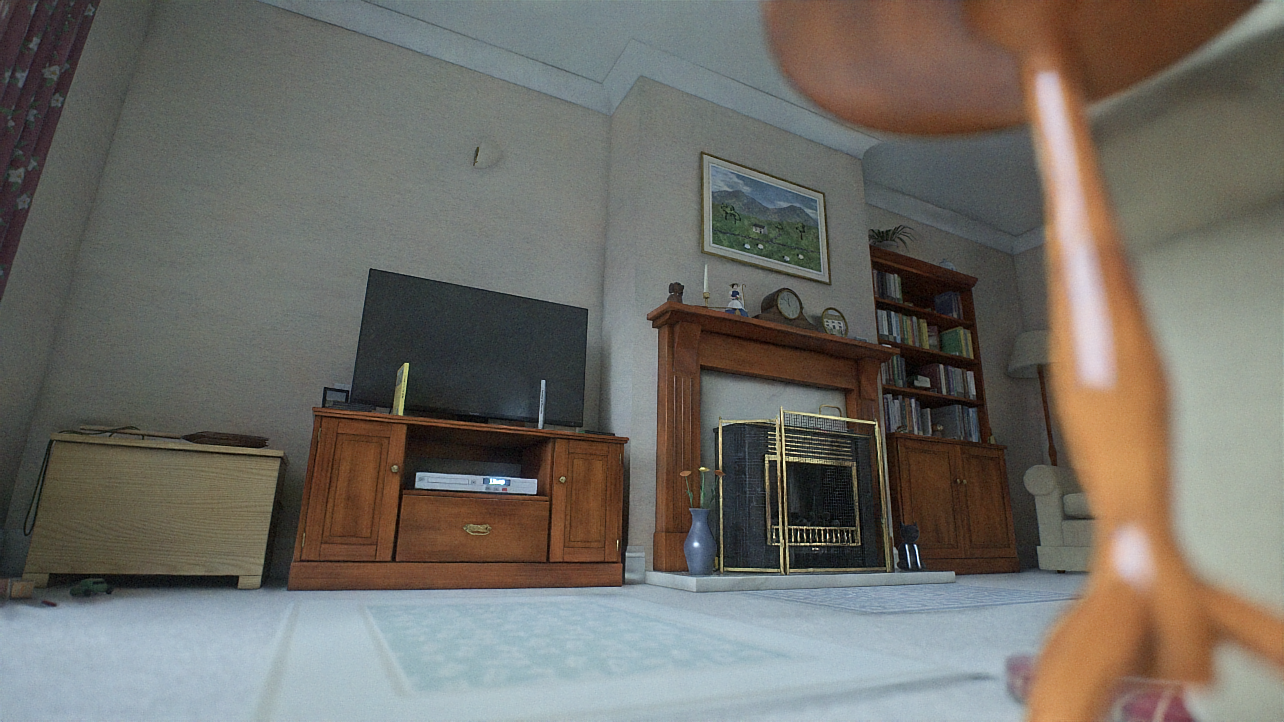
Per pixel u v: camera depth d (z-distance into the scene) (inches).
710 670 34.74
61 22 61.27
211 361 89.17
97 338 83.39
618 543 92.08
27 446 77.30
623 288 113.48
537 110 124.95
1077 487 141.17
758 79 127.00
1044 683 9.92
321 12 108.35
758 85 128.72
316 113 104.40
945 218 178.68
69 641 37.23
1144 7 15.84
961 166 154.88
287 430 91.71
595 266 122.74
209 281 91.37
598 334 119.55
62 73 63.84
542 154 123.10
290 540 88.38
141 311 86.51
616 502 93.11
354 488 77.39
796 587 91.10
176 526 69.84
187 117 94.93
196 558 70.02
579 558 88.53
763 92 130.36
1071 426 12.63
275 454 75.42
